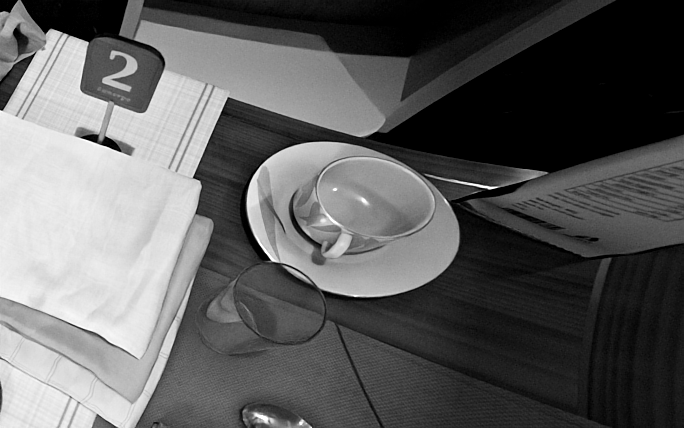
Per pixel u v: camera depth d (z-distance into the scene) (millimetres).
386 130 1410
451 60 1294
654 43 1461
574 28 1492
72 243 513
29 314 482
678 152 435
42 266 502
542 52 1475
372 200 519
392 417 467
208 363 485
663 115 1397
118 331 453
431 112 1434
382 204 514
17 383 485
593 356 490
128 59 411
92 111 599
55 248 511
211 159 570
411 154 562
